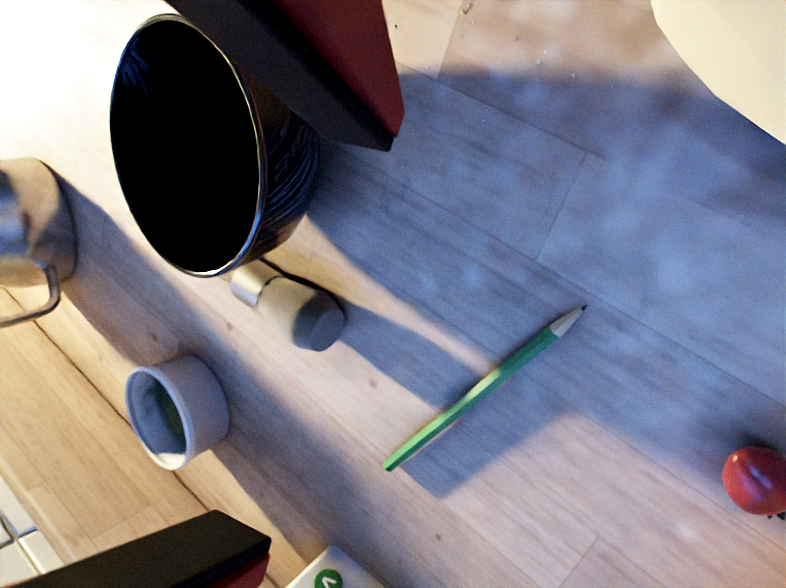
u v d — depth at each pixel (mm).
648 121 206
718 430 219
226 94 307
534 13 220
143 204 311
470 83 243
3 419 490
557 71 221
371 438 337
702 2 152
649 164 210
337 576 363
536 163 235
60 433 496
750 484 193
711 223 203
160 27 262
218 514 68
